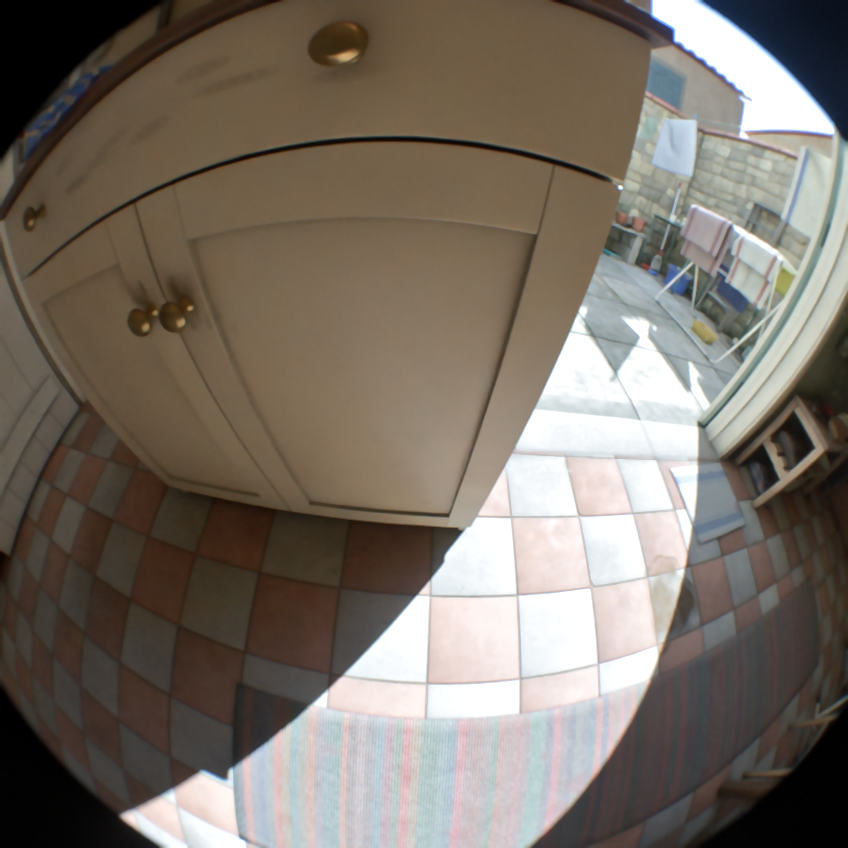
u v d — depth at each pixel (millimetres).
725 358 1541
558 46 63
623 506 747
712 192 1583
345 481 487
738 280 1156
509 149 143
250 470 466
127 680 277
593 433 914
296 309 239
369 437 386
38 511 434
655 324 1613
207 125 96
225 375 291
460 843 161
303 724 358
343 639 503
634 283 2153
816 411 466
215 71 60
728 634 443
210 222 160
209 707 327
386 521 606
